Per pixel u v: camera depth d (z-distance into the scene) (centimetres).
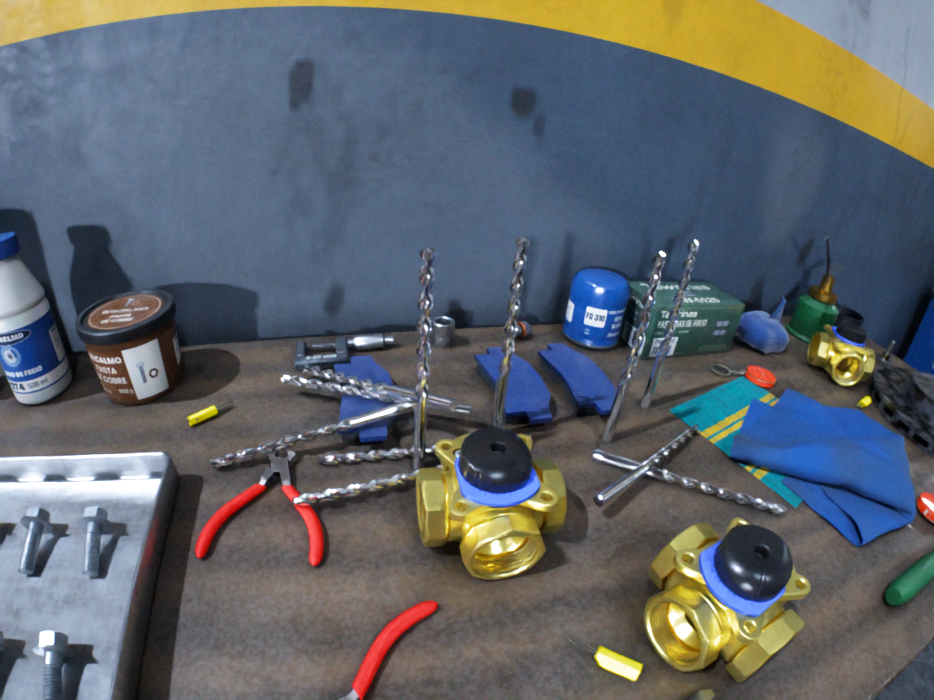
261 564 27.8
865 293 82.1
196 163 42.1
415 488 35.3
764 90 52.5
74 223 40.8
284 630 24.0
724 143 55.7
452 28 41.6
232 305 51.3
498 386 38.0
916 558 28.1
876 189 67.5
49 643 17.5
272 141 43.3
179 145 40.6
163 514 28.1
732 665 20.6
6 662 17.0
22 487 28.5
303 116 42.8
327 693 21.0
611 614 26.4
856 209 68.6
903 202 71.4
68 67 32.6
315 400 44.0
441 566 29.3
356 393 41.7
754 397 49.8
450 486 29.0
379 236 51.8
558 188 54.0
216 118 40.4
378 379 45.0
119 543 26.6
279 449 37.6
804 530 32.1
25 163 35.6
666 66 48.3
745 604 20.5
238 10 35.4
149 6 32.4
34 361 36.0
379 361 51.0
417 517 32.8
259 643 22.9
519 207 54.1
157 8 32.8
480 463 27.3
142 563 23.3
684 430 43.8
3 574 21.8
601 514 34.0
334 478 35.4
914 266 83.7
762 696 20.6
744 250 66.4
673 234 61.5
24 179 36.4
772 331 58.5
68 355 46.5
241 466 35.3
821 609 25.4
